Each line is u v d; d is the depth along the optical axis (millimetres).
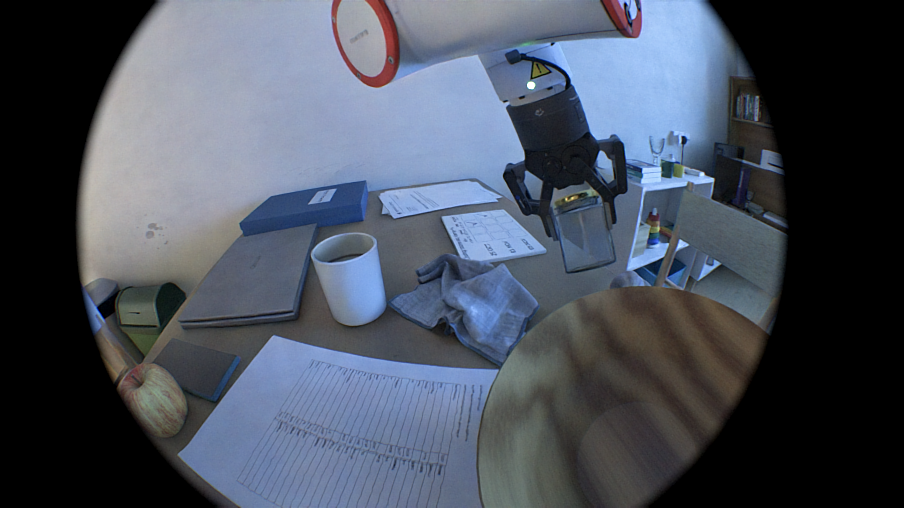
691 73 993
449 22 106
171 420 134
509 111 243
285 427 185
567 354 194
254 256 470
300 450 164
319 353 281
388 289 399
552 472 124
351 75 771
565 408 171
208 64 620
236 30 604
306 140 818
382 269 452
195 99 653
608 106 979
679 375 159
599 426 160
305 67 726
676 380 158
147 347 662
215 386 203
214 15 550
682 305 183
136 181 670
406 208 706
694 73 997
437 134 901
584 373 193
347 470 153
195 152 722
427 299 366
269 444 163
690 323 172
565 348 195
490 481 94
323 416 203
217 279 391
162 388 141
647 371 180
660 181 840
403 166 919
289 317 328
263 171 818
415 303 358
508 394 151
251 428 175
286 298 345
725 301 996
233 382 224
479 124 915
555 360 188
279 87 729
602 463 128
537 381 173
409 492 137
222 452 141
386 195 831
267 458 149
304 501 119
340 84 774
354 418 204
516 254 448
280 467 144
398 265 460
